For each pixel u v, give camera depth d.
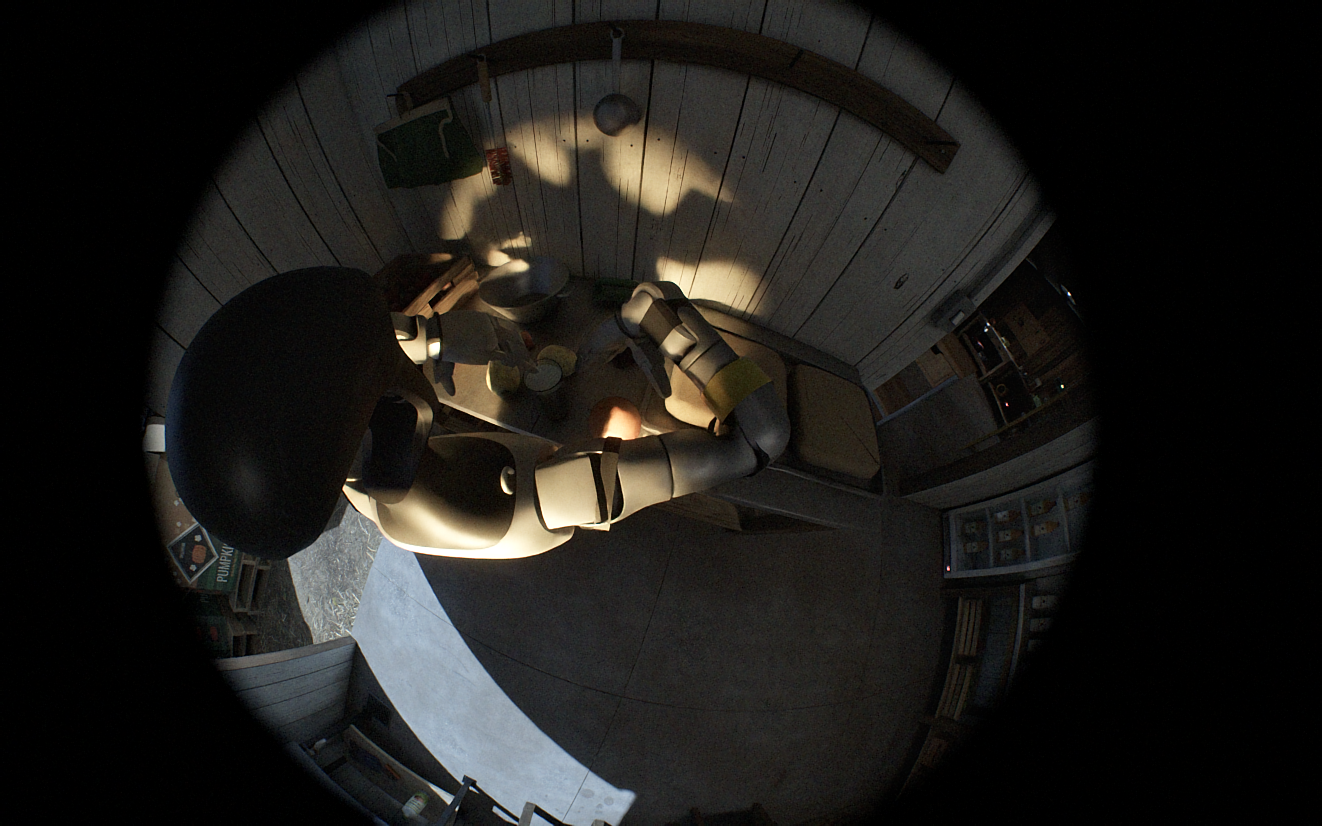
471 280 0.664
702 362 0.240
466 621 0.902
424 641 0.807
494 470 0.188
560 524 0.197
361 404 0.069
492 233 0.660
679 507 1.064
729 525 1.030
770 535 1.186
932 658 0.611
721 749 0.606
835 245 0.401
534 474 0.200
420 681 0.685
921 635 0.744
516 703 0.724
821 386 0.518
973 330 2.540
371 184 0.446
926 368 0.774
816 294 0.528
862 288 0.448
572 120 0.337
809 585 1.043
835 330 0.587
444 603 0.928
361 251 0.554
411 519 0.141
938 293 0.327
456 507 0.158
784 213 0.400
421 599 0.914
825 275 0.473
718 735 0.657
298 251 0.332
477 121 0.336
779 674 0.812
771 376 0.517
